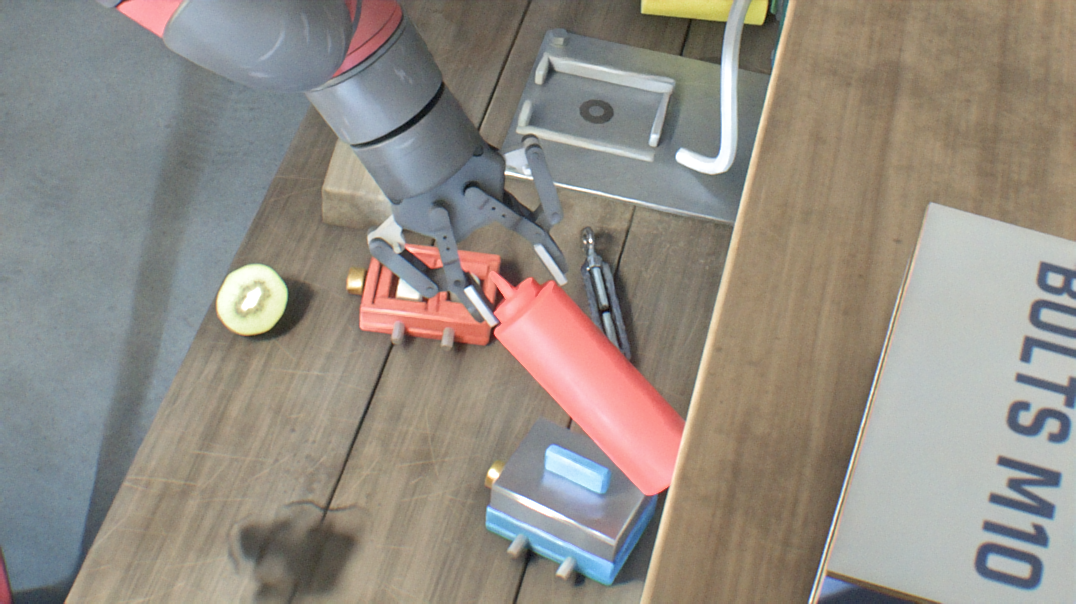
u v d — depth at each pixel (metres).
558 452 1.422
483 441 1.520
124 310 2.739
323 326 1.596
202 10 1.083
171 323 2.729
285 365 1.561
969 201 0.687
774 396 0.614
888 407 0.525
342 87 1.253
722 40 1.906
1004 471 0.511
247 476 1.476
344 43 1.135
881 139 0.708
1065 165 0.704
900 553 0.489
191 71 3.125
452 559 1.435
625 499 1.420
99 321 2.720
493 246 1.678
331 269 1.644
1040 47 0.754
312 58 1.121
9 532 2.440
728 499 0.582
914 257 0.569
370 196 1.652
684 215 1.722
